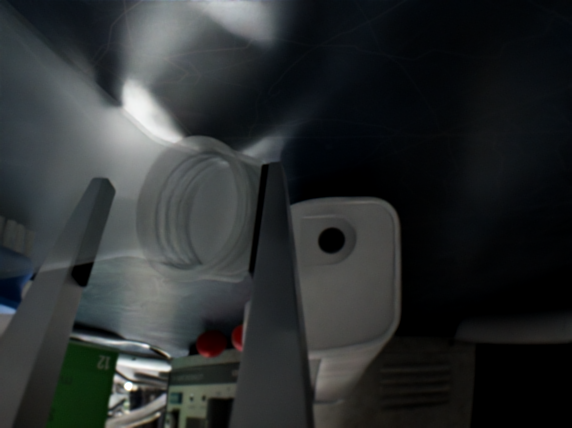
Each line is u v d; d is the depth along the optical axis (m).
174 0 0.125
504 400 0.497
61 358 0.140
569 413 0.402
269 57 0.139
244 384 0.112
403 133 0.165
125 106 0.165
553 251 0.264
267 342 0.119
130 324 0.500
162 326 0.492
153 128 0.174
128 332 0.547
